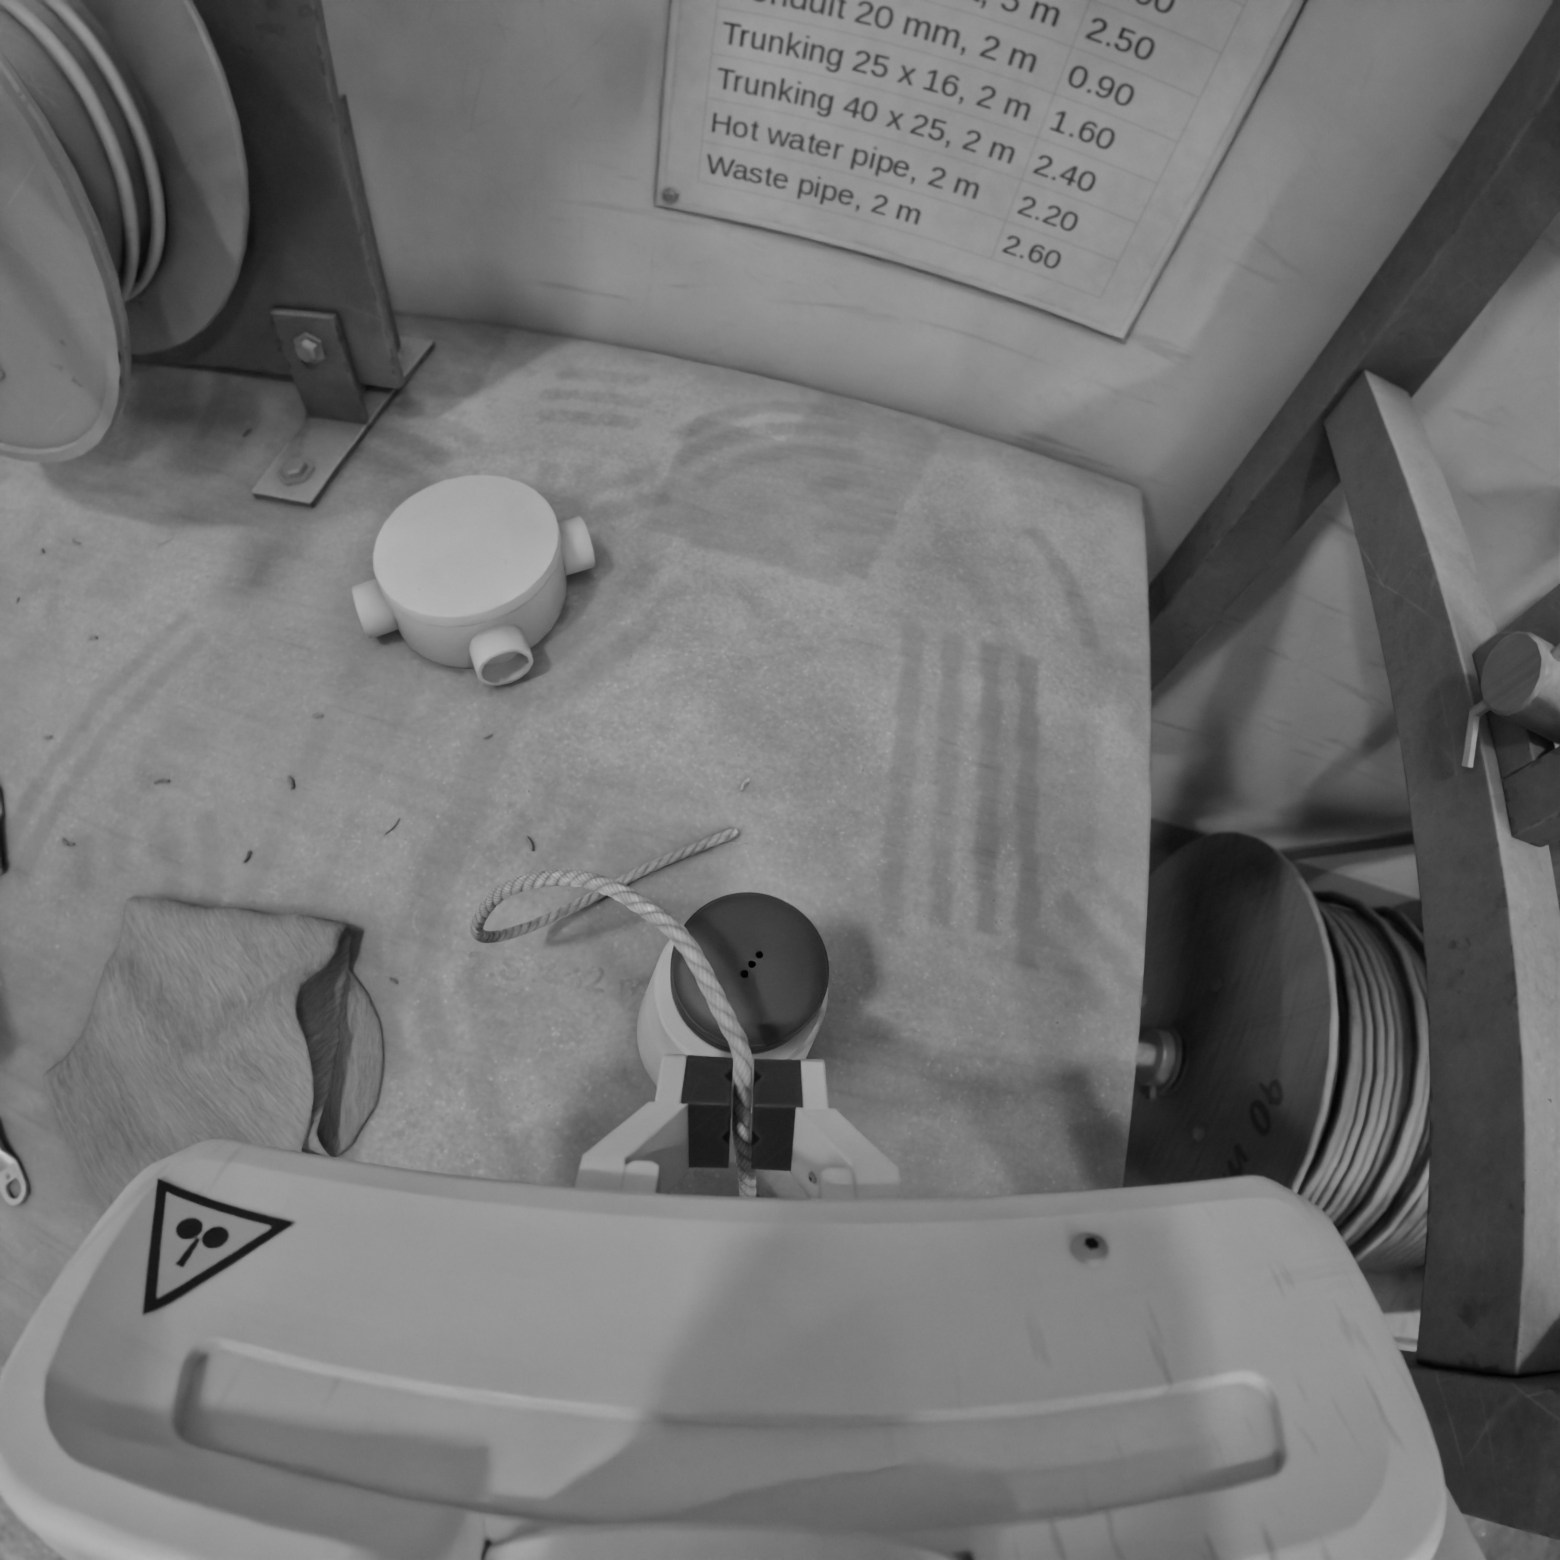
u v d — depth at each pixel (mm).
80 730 300
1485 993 178
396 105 318
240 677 322
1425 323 257
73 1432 59
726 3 261
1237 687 586
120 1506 52
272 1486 65
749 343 430
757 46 277
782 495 402
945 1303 101
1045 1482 77
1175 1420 83
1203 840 678
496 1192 115
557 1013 285
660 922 168
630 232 377
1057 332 379
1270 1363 87
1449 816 209
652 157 336
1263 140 260
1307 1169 475
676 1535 60
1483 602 230
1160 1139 606
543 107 317
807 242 366
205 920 263
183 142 211
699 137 321
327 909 288
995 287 362
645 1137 140
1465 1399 132
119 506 353
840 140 311
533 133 330
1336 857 768
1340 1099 469
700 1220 113
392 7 270
